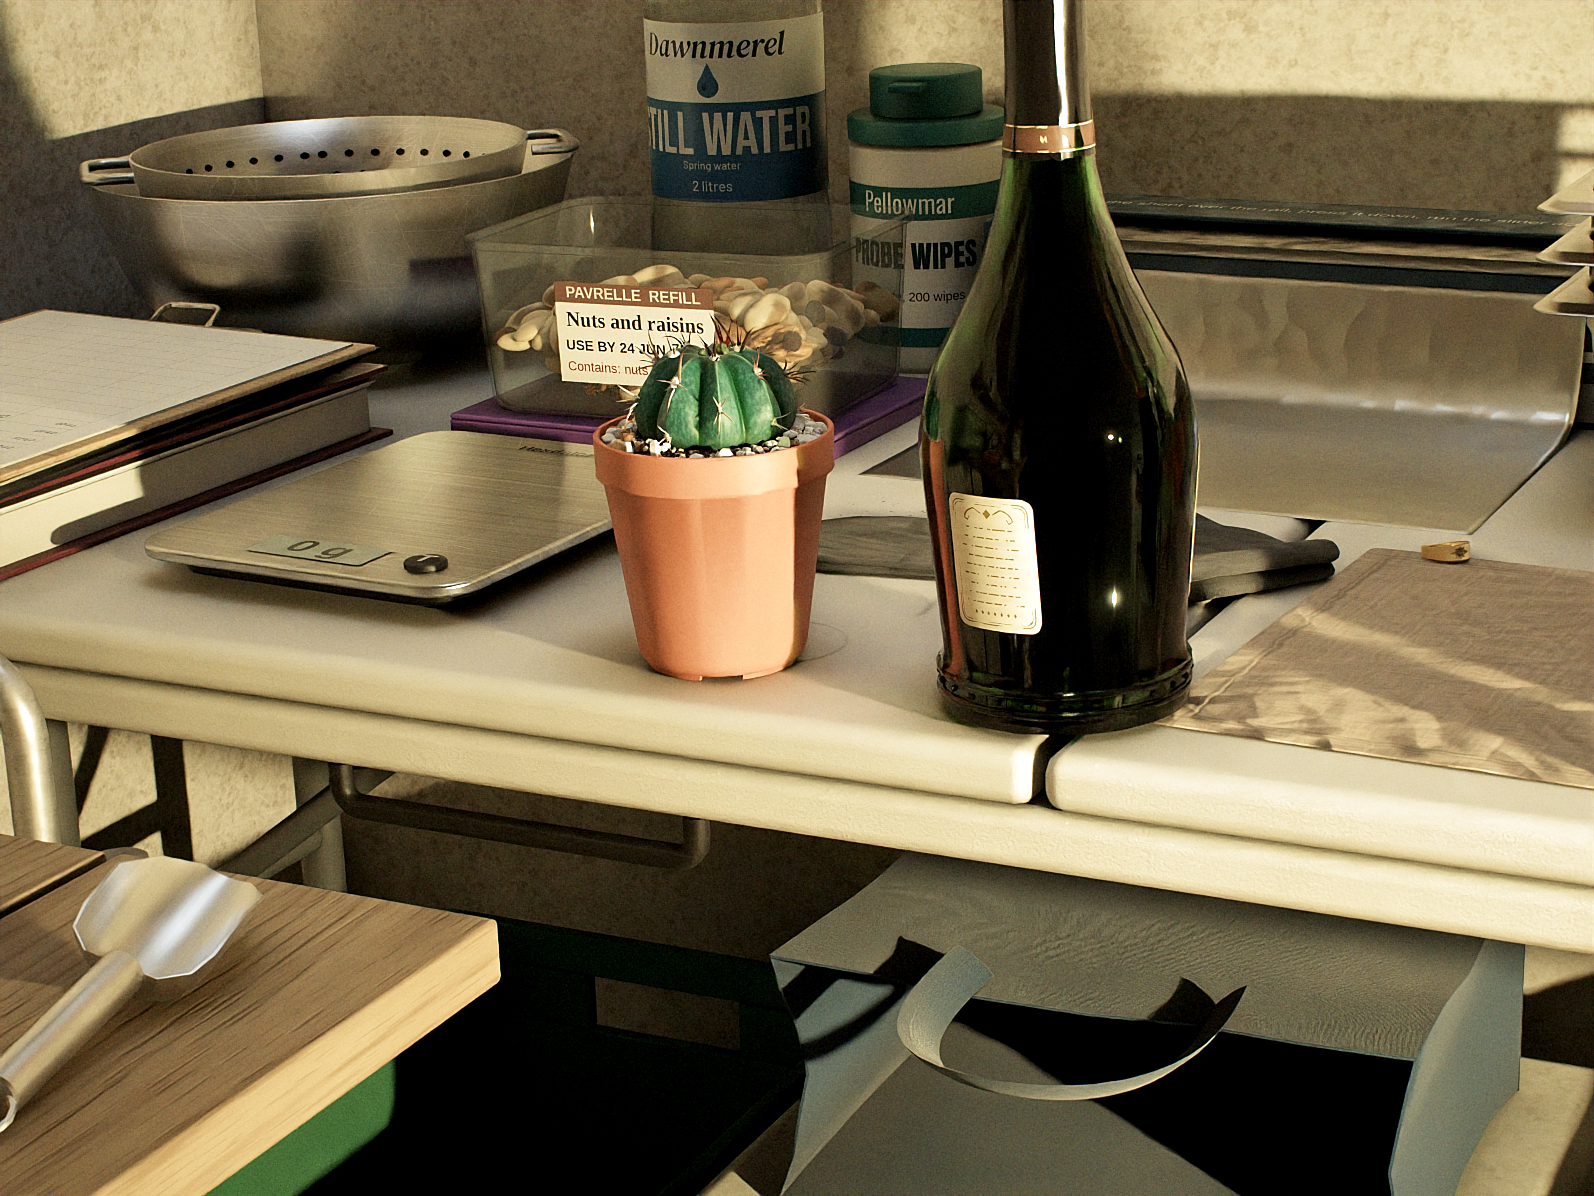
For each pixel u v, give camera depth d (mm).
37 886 887
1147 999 1330
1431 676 1082
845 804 1063
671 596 1094
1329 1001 1323
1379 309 1453
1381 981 1342
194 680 1186
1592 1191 1459
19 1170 714
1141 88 1634
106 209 1589
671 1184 1463
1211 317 1493
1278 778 993
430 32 1831
